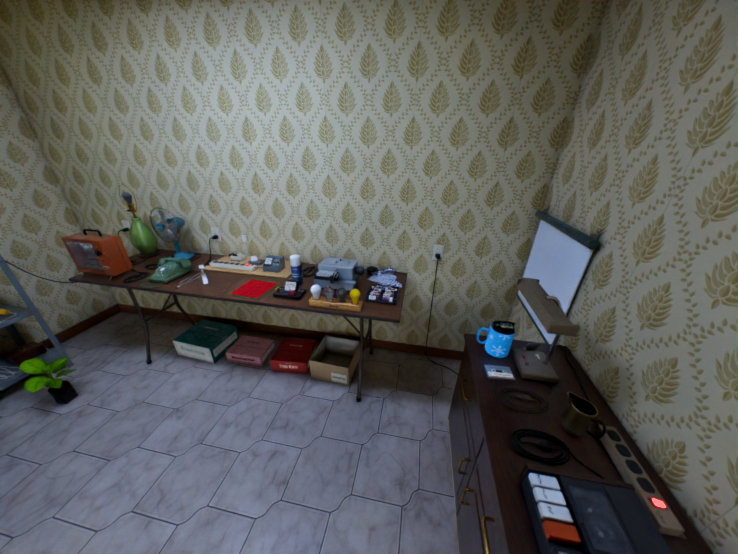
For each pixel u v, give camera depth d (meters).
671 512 0.612
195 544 1.138
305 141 1.654
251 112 1.637
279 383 1.927
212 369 2.034
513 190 1.559
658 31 0.870
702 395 0.635
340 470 1.414
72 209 2.246
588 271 1.103
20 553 1.098
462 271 1.843
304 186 1.783
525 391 0.955
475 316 1.982
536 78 1.318
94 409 1.705
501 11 1.235
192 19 1.477
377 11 1.317
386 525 1.210
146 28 1.538
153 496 1.290
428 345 2.184
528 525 0.611
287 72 1.506
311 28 1.396
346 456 1.479
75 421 1.629
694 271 0.683
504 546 0.617
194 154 1.827
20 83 1.832
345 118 1.556
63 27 1.619
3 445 1.489
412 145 1.553
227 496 1.297
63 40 1.653
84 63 1.692
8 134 1.865
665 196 0.787
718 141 0.657
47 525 1.181
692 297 0.682
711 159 0.669
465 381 1.176
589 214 1.134
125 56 1.627
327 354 2.203
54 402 1.744
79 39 1.633
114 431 1.578
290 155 1.709
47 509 1.233
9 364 1.851
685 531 0.605
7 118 1.853
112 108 1.789
